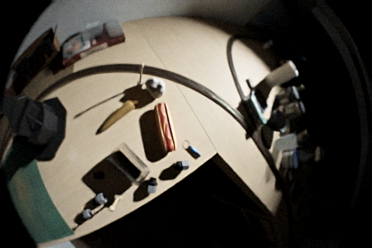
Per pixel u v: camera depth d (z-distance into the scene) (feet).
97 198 0.757
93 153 0.900
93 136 0.926
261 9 1.838
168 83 1.310
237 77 1.749
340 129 7.069
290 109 1.998
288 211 1.838
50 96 0.729
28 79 0.435
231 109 1.545
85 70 0.939
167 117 1.156
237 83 1.710
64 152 0.764
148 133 1.135
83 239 2.315
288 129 2.213
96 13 0.736
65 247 1.275
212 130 1.399
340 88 5.388
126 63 1.149
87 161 0.861
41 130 0.493
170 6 1.347
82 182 0.794
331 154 7.470
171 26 1.540
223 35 2.011
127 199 0.936
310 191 2.646
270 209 1.590
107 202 0.853
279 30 3.551
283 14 2.112
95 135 0.936
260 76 2.130
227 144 1.442
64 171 0.726
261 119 1.523
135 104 1.135
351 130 4.533
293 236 2.022
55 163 0.688
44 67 0.628
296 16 2.029
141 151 1.080
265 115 1.882
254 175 1.534
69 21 0.501
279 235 1.804
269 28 3.246
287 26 3.182
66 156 0.768
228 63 1.777
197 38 1.672
